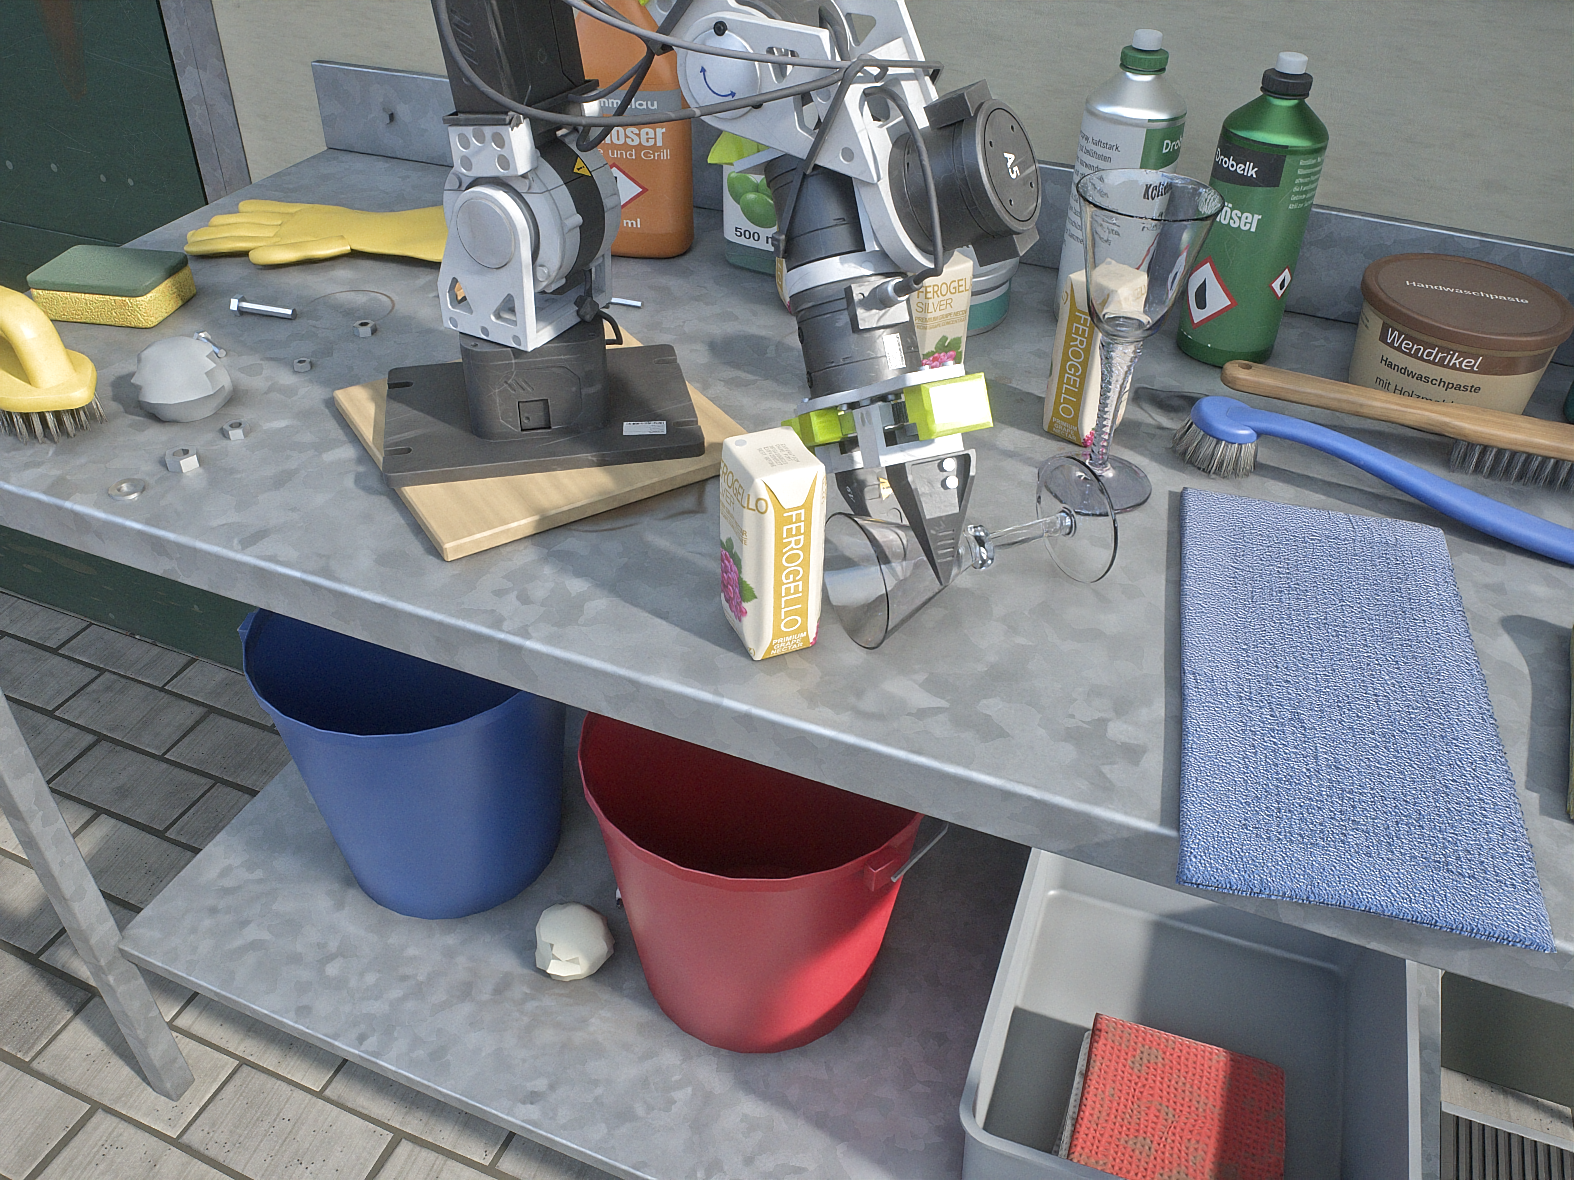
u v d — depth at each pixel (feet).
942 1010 3.565
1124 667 1.955
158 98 4.026
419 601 2.052
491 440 2.328
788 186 1.846
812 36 1.629
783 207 1.866
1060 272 2.883
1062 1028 3.512
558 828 3.978
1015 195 1.728
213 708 5.642
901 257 1.790
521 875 3.817
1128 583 2.130
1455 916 1.554
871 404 1.912
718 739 1.927
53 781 5.253
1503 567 2.192
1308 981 3.645
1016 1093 3.349
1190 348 2.793
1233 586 2.101
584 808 4.153
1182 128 2.627
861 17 3.048
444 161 3.713
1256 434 2.353
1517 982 1.600
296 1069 4.223
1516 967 1.586
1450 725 1.838
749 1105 3.319
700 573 2.128
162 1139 4.005
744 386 2.656
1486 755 1.793
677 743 3.624
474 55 1.944
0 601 6.217
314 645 3.776
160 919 3.746
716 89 1.735
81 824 5.069
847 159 1.702
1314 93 2.758
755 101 1.594
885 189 1.738
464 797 3.406
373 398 2.510
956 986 3.630
